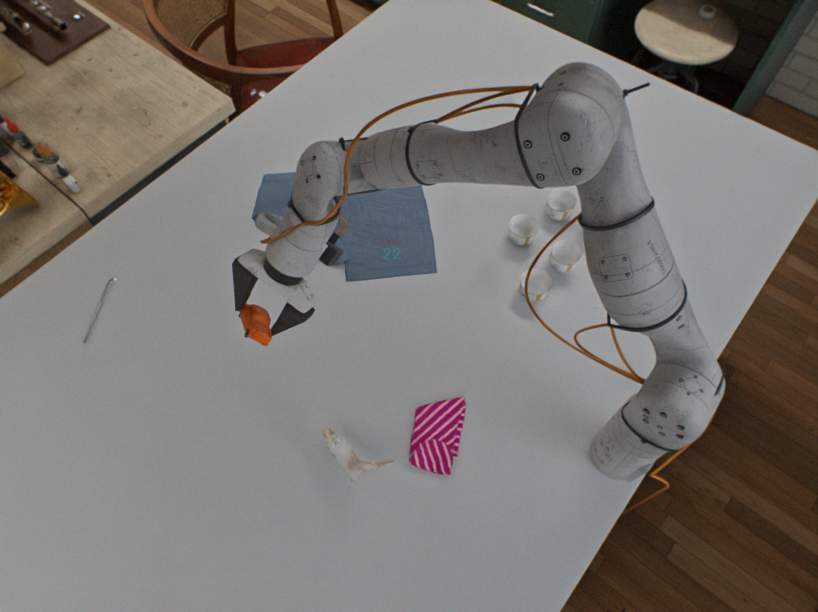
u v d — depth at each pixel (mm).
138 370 1136
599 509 990
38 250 1281
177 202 1336
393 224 1288
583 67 552
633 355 1125
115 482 1033
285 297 873
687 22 2023
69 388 1122
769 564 1702
